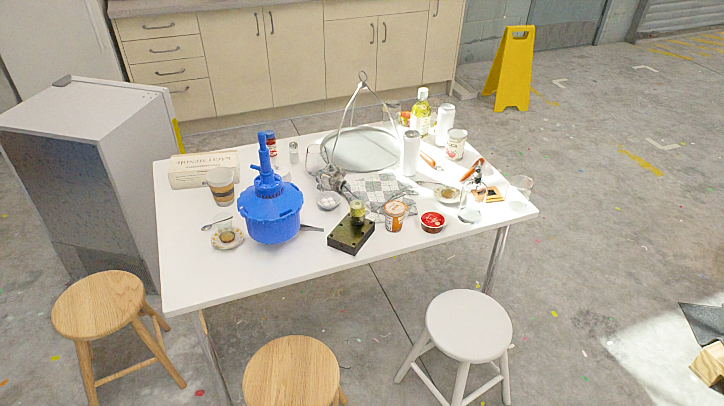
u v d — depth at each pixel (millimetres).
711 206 2833
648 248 2531
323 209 1555
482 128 3512
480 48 4432
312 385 1388
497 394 1854
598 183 2993
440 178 1709
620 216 2738
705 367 1891
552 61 4578
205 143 3257
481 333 1546
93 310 1582
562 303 2221
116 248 2032
